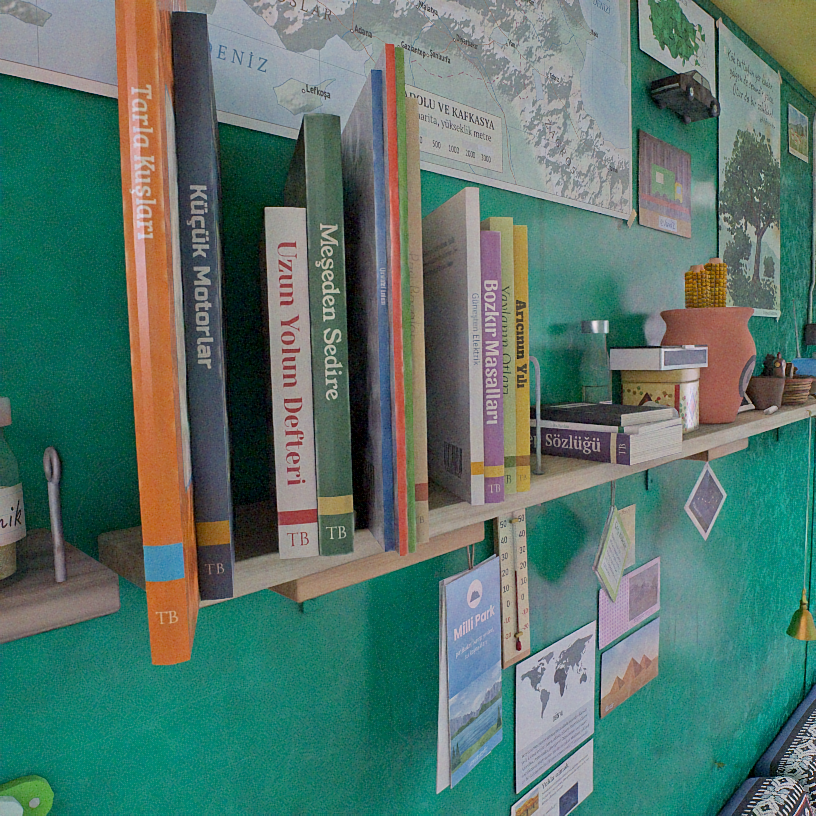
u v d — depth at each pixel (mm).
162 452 240
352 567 443
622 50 890
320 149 355
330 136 356
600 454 650
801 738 1466
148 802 472
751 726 1417
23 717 411
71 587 307
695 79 948
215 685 507
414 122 375
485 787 752
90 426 435
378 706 628
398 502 370
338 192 361
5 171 393
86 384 432
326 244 360
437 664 685
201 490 307
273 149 522
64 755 430
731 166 1177
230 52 488
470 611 641
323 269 361
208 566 310
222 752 513
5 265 395
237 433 512
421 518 395
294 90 529
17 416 404
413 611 657
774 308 1369
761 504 1381
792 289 1467
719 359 882
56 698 425
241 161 504
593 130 845
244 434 517
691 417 839
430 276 563
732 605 1287
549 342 798
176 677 484
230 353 505
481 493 488
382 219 365
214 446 306
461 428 502
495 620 680
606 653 930
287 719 555
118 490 450
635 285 945
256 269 518
